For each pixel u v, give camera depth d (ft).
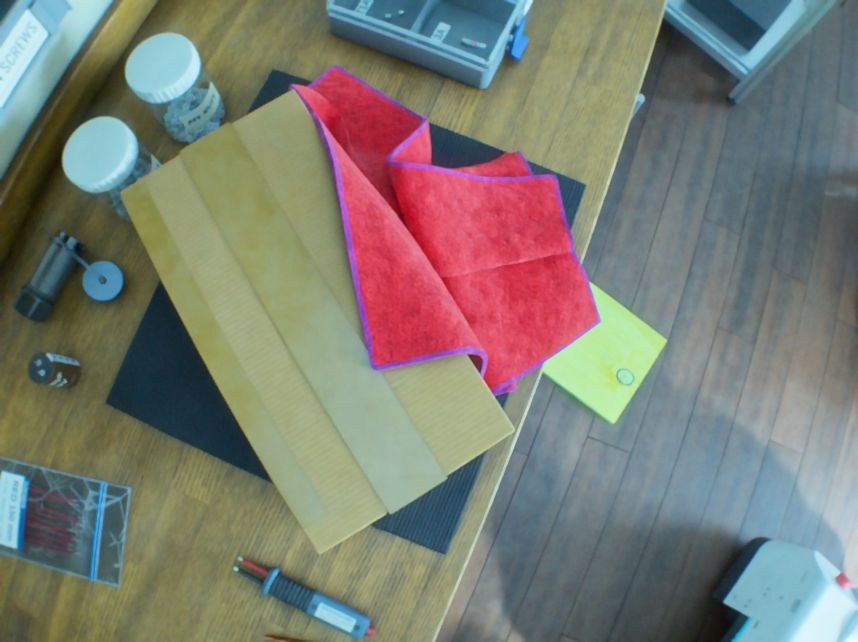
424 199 1.491
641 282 4.776
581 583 4.360
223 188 1.356
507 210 1.634
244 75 1.742
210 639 1.467
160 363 1.575
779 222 4.941
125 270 1.624
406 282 1.322
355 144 1.688
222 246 1.334
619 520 4.454
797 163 5.059
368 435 1.278
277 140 1.384
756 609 3.630
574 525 4.432
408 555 1.533
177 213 1.343
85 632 1.446
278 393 1.286
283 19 1.783
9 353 1.566
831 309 4.830
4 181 1.502
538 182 1.668
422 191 1.487
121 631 1.455
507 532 4.404
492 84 1.770
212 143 1.374
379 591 1.513
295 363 1.298
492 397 1.306
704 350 4.708
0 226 1.529
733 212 4.930
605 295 4.658
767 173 5.018
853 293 4.870
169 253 1.325
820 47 5.335
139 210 1.339
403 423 1.285
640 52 1.821
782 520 4.499
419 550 1.536
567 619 4.312
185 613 1.475
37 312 1.505
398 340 1.302
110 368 1.575
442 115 1.744
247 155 1.372
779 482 4.552
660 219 4.878
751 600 3.749
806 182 5.030
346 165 1.363
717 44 4.716
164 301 1.604
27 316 1.484
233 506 1.532
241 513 1.530
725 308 4.777
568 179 1.717
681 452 4.560
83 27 1.559
